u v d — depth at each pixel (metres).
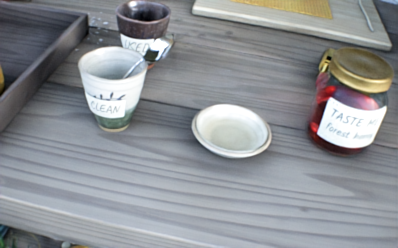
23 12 0.557
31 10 0.553
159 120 0.445
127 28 0.467
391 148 0.451
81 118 0.434
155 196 0.367
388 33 0.681
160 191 0.372
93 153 0.398
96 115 0.408
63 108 0.443
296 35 0.629
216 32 0.606
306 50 0.596
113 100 0.385
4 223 0.444
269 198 0.379
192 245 0.339
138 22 0.457
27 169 0.373
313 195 0.387
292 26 0.627
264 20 0.628
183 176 0.388
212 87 0.500
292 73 0.544
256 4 0.661
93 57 0.408
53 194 0.355
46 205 0.345
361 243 0.349
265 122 0.426
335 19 0.659
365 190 0.398
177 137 0.428
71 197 0.355
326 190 0.393
